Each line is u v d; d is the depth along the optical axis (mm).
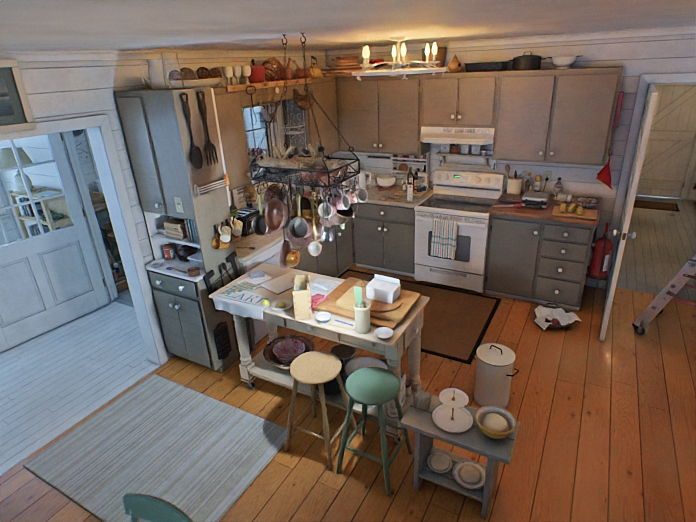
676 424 3001
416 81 4601
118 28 1636
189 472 2815
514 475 2695
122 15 1276
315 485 2693
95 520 2548
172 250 3641
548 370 3570
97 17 1293
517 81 4152
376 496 2606
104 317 4672
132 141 3198
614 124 3975
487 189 4848
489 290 4672
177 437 3088
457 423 2430
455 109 4515
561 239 4133
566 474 2685
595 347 3819
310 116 4697
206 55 3771
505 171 4809
